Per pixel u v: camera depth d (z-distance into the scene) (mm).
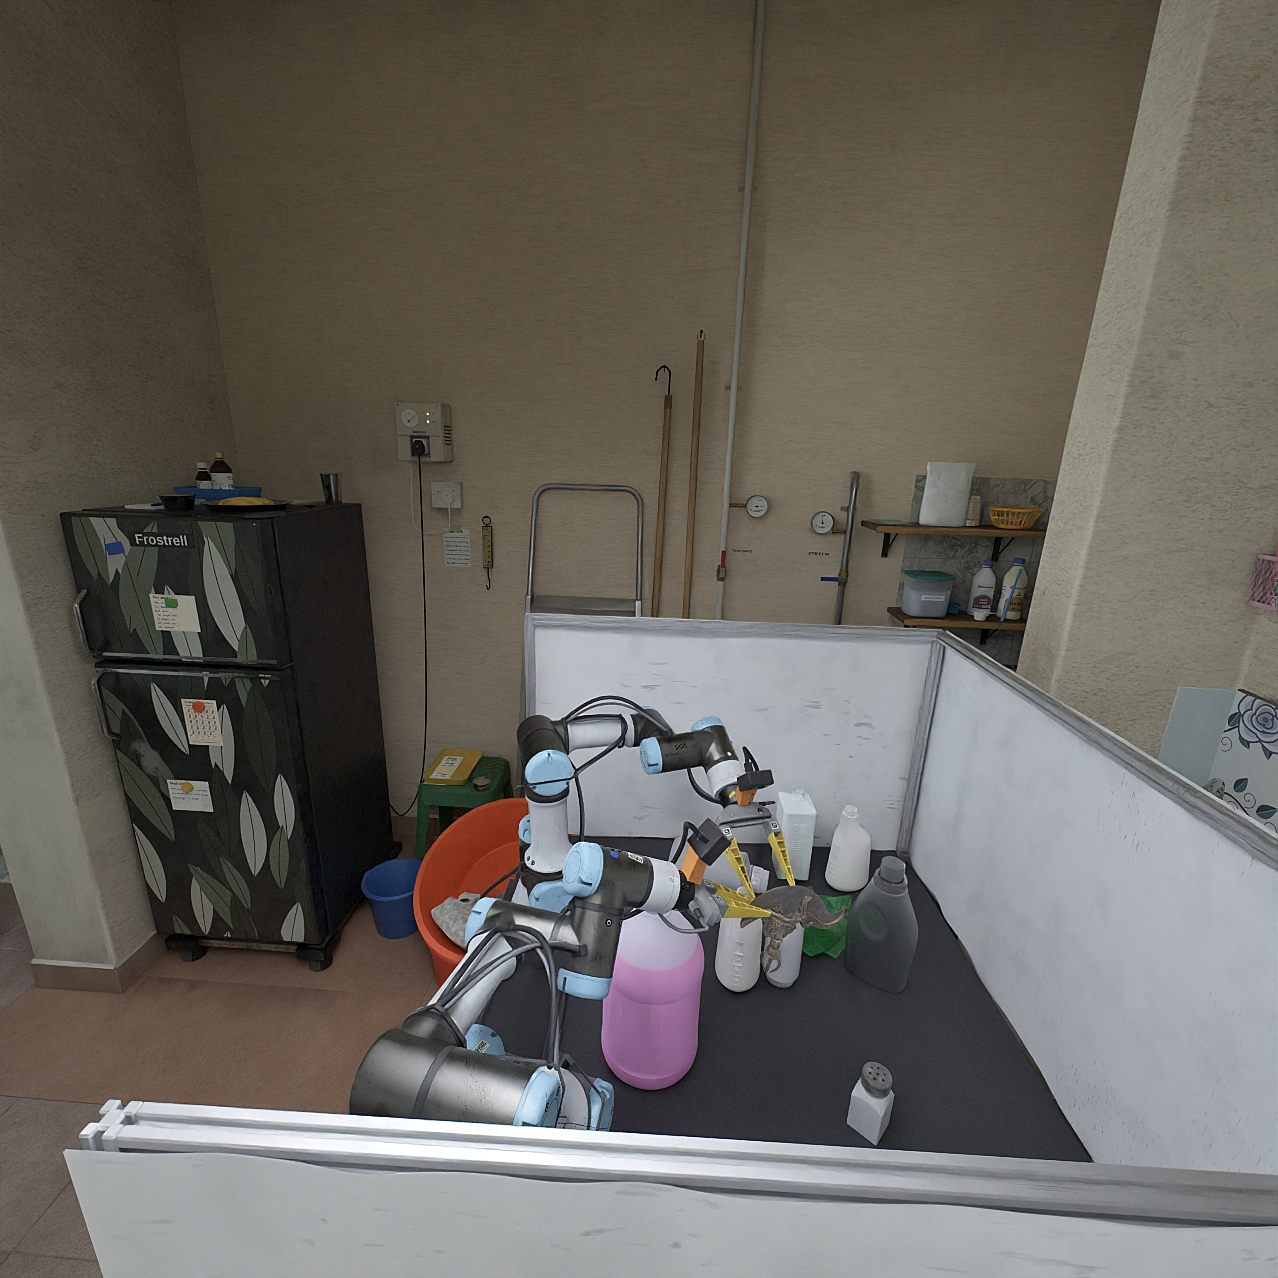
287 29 1959
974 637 2379
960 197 1981
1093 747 899
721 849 791
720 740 1081
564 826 1057
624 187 2027
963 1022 1069
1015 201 1975
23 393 1570
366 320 2189
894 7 1854
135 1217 331
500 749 2639
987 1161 327
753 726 1457
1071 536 1266
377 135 2027
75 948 1909
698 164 1997
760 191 2008
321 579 1885
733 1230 312
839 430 2200
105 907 1873
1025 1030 1030
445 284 2141
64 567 1698
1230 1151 662
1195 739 1317
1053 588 1318
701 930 757
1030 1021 1018
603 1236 322
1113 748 824
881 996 1116
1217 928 695
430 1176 314
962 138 1937
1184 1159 723
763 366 2155
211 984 1986
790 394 2175
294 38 1965
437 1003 594
